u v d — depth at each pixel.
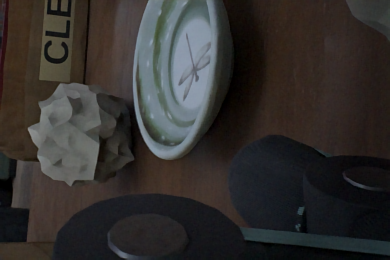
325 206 0.100
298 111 0.193
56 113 0.344
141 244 0.060
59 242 0.062
